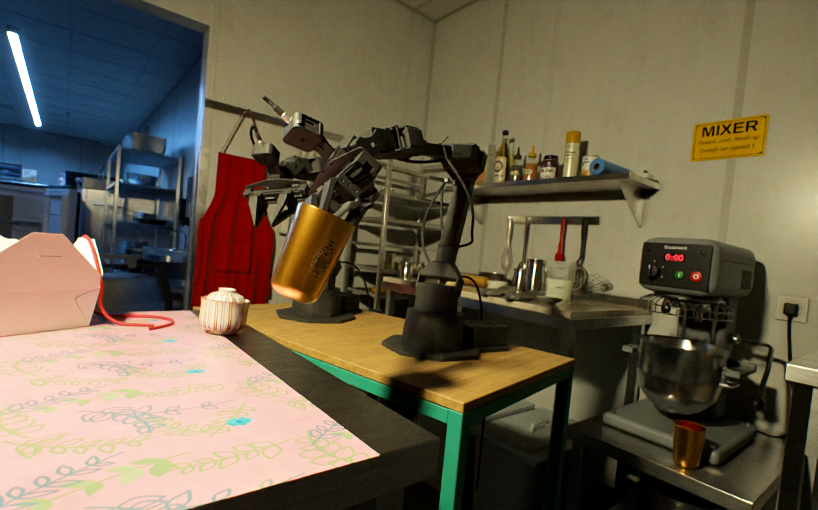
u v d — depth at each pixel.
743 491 1.090
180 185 4.515
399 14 2.857
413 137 0.735
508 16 2.538
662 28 1.868
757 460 1.288
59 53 4.316
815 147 1.466
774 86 1.560
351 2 2.631
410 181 3.039
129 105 5.992
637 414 1.462
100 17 3.463
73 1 3.242
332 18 2.563
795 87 1.514
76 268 0.677
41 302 0.649
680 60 1.806
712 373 1.288
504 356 0.929
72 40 3.961
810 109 1.481
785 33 1.543
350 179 0.611
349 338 0.960
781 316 1.506
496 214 2.533
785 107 1.533
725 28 1.687
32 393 0.432
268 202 0.979
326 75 2.571
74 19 3.542
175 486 0.300
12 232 4.109
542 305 1.542
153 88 5.142
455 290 0.898
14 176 8.619
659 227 1.837
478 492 1.758
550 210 2.253
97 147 9.425
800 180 1.492
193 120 4.192
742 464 1.250
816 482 1.372
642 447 1.303
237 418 0.419
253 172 2.309
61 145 9.044
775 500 1.501
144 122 6.899
